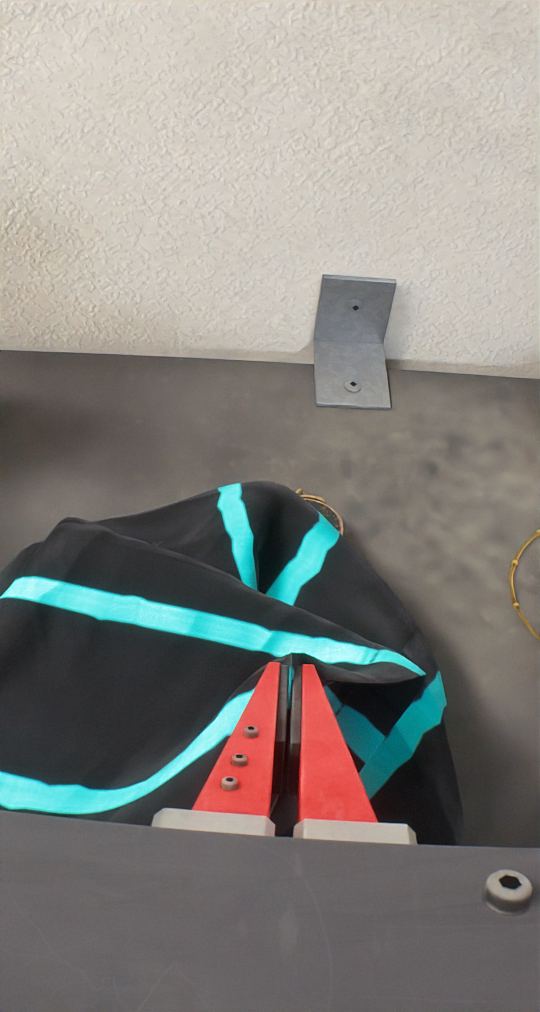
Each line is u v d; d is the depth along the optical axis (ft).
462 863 0.359
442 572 1.019
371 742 0.781
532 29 0.889
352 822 0.433
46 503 1.046
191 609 0.803
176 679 0.782
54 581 0.814
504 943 0.312
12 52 0.920
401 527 1.055
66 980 0.287
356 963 0.302
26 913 0.318
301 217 1.093
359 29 0.899
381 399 1.174
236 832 0.422
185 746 0.736
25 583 0.818
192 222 1.101
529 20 0.881
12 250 1.134
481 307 1.198
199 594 0.809
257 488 0.917
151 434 1.122
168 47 0.919
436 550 1.037
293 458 1.111
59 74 0.943
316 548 0.916
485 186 1.049
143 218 1.096
